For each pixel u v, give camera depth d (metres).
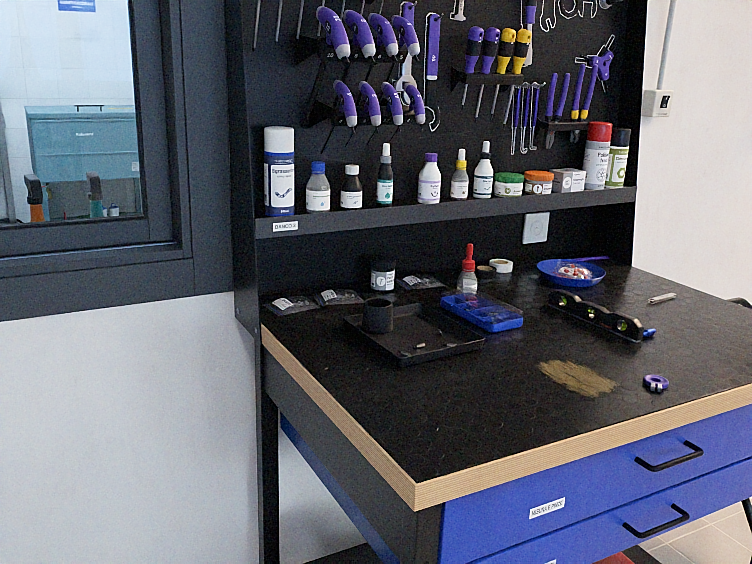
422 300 1.513
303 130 1.402
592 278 1.693
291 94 1.373
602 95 1.758
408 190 1.552
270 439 1.562
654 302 1.550
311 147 1.419
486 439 0.982
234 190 1.393
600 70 1.715
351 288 1.571
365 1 1.401
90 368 1.411
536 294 1.576
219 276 1.471
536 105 1.651
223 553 1.706
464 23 1.521
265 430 1.549
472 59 1.470
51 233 1.373
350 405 1.061
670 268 2.193
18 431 1.381
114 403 1.458
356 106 1.392
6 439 1.374
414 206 1.468
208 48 1.322
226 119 1.378
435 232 1.679
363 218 1.418
